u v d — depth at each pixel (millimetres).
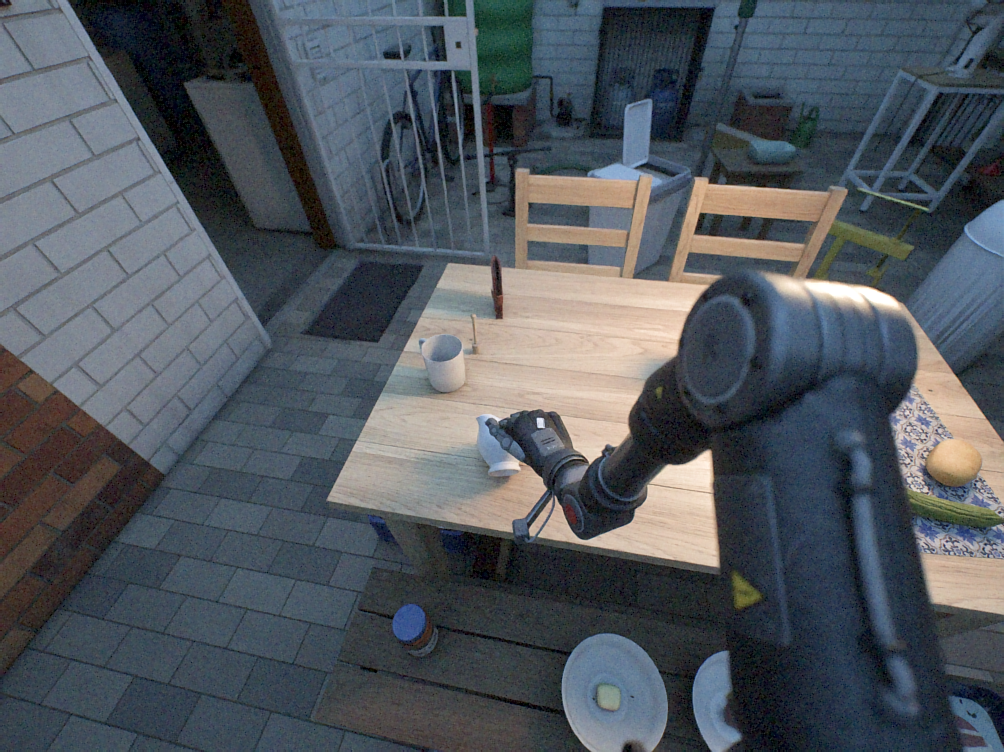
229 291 1747
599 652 757
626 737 681
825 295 206
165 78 3517
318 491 1511
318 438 1669
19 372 1104
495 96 3537
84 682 1131
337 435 1677
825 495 180
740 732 212
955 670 1116
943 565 622
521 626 806
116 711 1088
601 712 713
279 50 1891
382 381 1873
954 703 712
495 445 691
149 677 1138
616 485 408
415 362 934
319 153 2181
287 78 1962
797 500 185
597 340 973
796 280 214
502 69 3430
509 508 697
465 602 837
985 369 1859
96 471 1321
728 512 209
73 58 1134
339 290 2346
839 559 173
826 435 187
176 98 3625
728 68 2416
